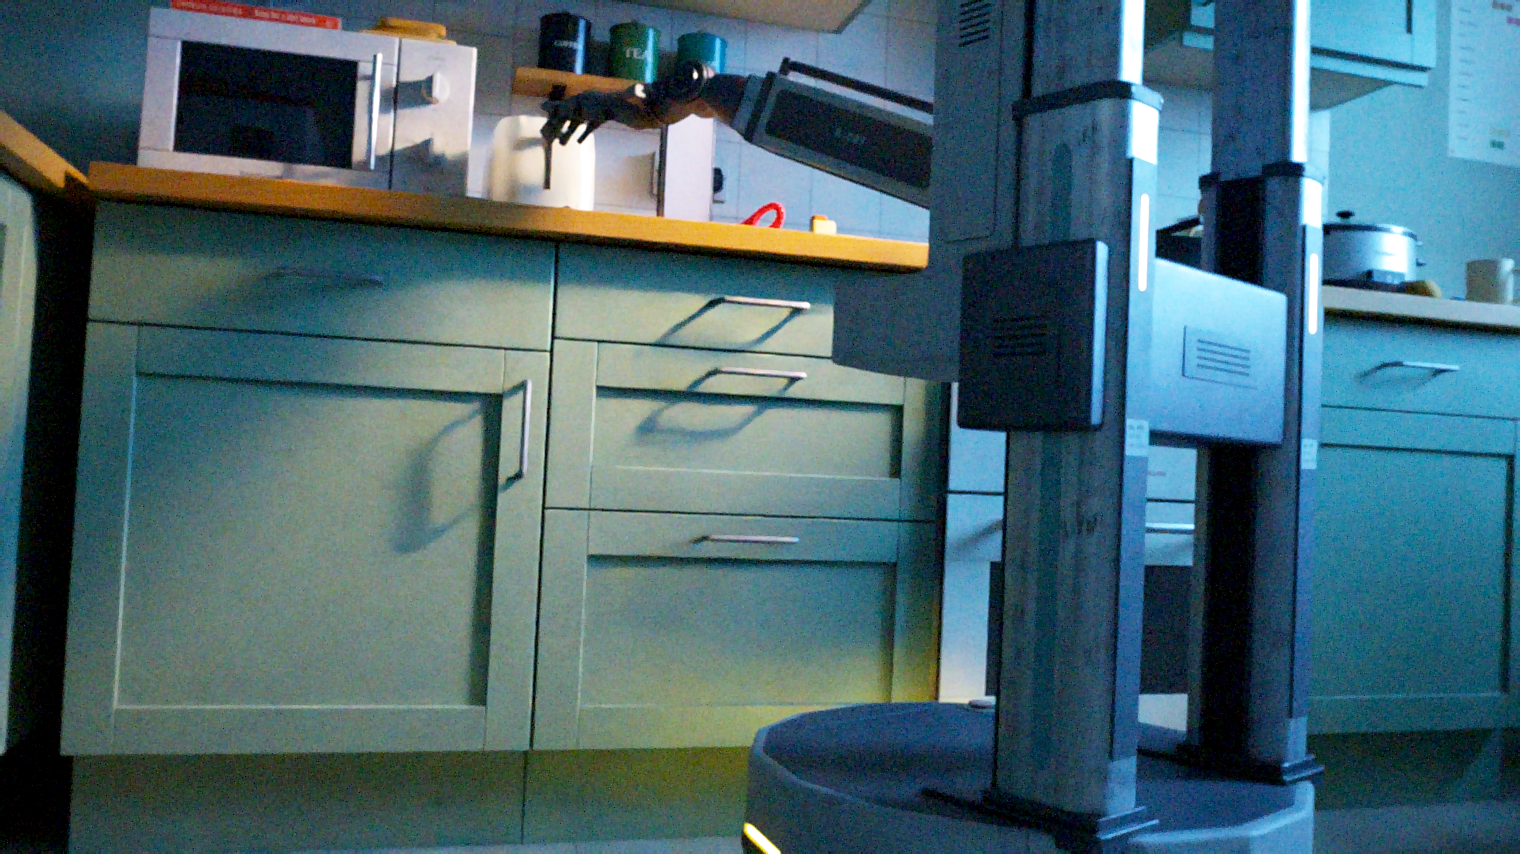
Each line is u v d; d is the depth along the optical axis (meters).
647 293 1.726
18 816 1.719
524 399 1.638
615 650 1.709
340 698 1.607
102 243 1.535
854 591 1.807
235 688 1.572
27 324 1.506
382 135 1.768
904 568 1.822
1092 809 1.037
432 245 1.647
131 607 1.541
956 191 1.192
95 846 1.576
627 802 1.769
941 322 1.185
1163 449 1.926
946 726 1.476
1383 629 2.068
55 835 1.647
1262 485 1.293
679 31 2.340
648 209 2.314
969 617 1.827
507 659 1.660
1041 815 1.064
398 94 1.776
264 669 1.582
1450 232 2.845
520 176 1.869
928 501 1.835
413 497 1.640
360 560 1.619
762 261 1.774
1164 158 2.627
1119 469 1.051
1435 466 2.107
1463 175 2.860
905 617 1.820
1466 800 2.185
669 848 1.739
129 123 2.076
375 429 1.629
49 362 1.603
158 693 1.547
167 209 1.558
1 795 1.702
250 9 1.735
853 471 1.812
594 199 2.286
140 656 1.542
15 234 1.443
